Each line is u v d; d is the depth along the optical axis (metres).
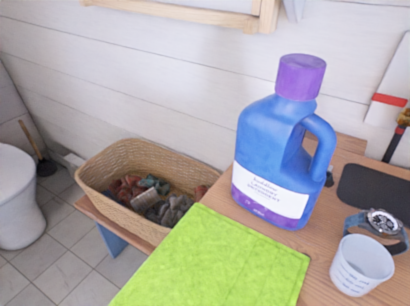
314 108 0.327
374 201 0.482
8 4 1.135
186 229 0.427
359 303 0.348
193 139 0.992
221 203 0.479
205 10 0.634
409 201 0.483
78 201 1.073
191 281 0.363
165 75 0.884
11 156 1.253
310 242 0.418
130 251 1.374
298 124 0.344
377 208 0.469
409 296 0.357
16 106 1.634
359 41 0.540
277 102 0.330
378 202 0.480
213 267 0.380
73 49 1.074
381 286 0.366
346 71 0.584
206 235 0.422
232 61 0.720
